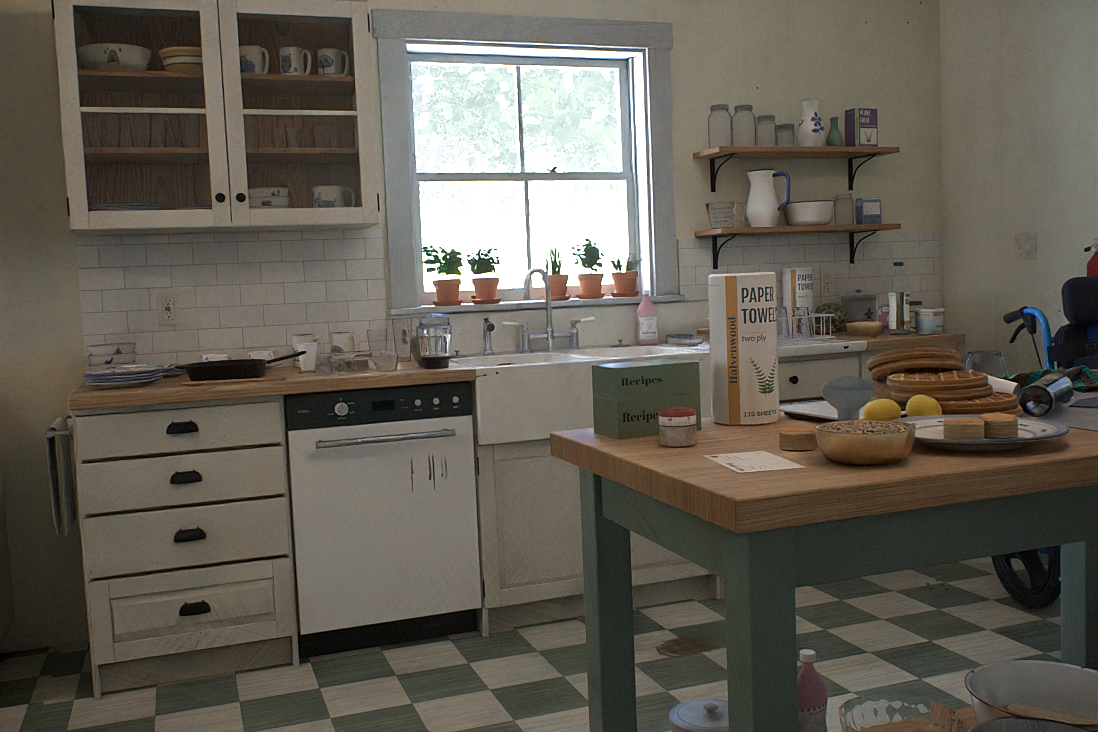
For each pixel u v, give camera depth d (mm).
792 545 1353
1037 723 1878
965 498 1394
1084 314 3273
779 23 4327
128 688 3112
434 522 3335
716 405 1914
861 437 1425
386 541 3286
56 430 3046
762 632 1346
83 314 3488
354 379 3179
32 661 3382
